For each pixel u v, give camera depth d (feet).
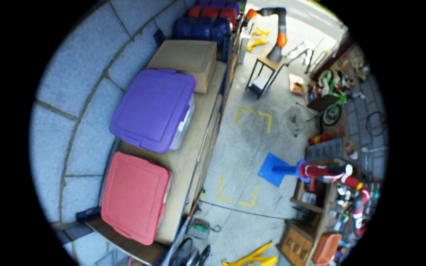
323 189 4.960
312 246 3.096
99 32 0.804
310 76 7.974
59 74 0.602
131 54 1.459
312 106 7.253
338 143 4.159
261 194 6.380
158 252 1.259
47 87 0.519
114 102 1.509
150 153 1.775
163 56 1.587
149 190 1.282
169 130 1.183
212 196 6.494
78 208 1.081
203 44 1.611
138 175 1.326
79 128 1.051
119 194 1.277
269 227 5.880
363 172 3.015
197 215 6.272
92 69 0.975
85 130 1.146
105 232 1.160
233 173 6.738
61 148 0.840
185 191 1.629
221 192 6.524
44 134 0.604
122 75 1.474
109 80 1.288
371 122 2.913
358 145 3.672
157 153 1.771
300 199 5.536
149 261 1.034
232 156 6.961
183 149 1.768
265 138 7.116
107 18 0.776
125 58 1.389
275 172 6.357
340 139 4.065
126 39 1.233
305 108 6.858
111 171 1.338
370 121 2.977
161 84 1.335
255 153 6.938
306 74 8.238
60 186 0.826
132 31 1.248
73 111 0.917
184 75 1.337
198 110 1.902
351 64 3.882
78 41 0.628
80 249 0.752
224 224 6.088
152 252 1.216
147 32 1.525
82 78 0.896
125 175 1.331
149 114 1.248
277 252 5.401
